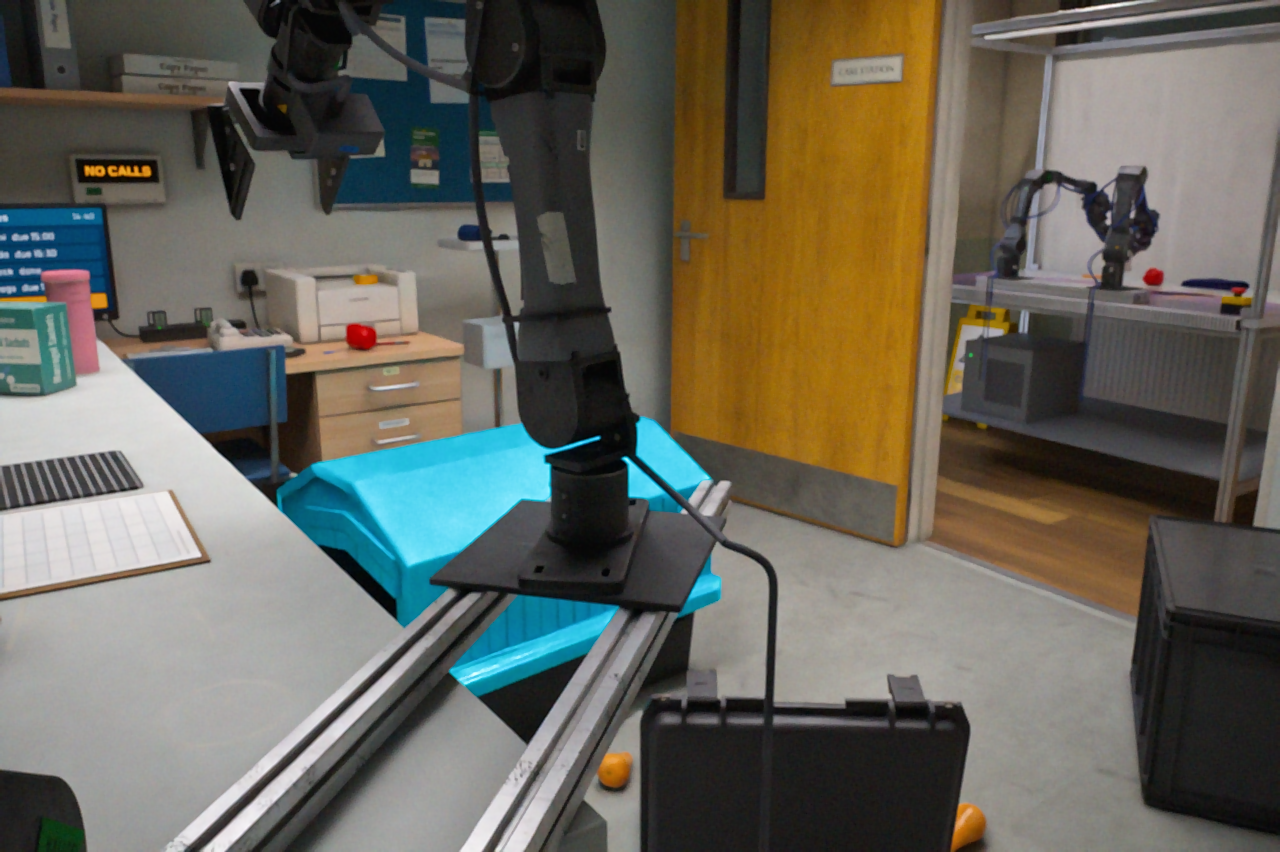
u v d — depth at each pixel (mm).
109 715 606
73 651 687
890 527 3344
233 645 697
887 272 3195
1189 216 4162
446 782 541
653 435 2483
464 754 567
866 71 3126
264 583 802
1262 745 1883
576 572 707
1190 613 1871
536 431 762
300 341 2853
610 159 3834
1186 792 1956
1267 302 3560
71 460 1126
